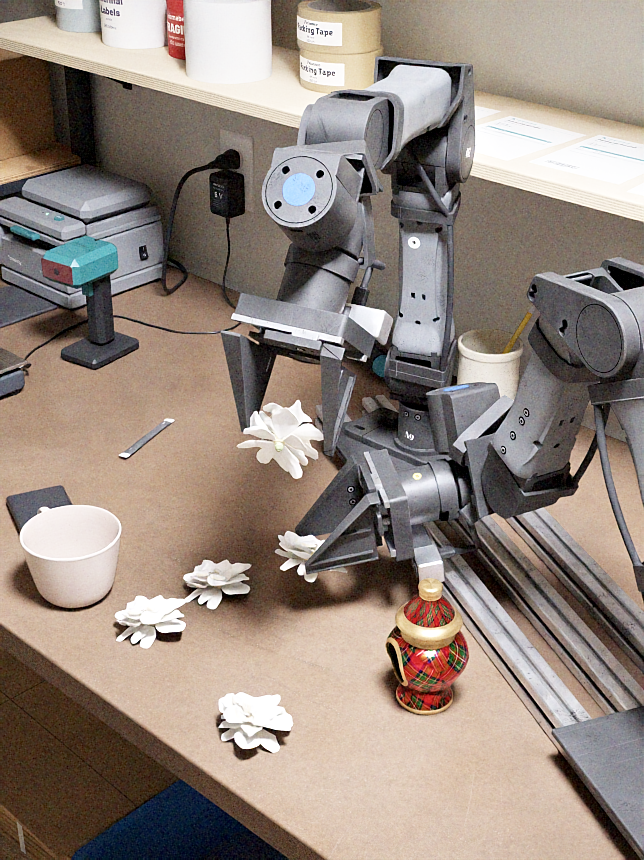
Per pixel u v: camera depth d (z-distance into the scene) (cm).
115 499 150.8
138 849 162.1
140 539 143.5
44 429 165.4
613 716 113.3
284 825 106.8
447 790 110.3
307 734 116.3
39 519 134.0
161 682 122.3
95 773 179.0
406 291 140.2
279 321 105.6
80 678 122.8
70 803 174.0
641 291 100.0
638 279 107.0
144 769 179.8
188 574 134.7
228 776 111.6
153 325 193.1
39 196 200.1
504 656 122.4
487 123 149.0
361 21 156.6
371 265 110.0
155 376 179.0
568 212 159.9
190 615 131.5
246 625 130.1
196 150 203.4
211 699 120.3
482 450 124.2
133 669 124.0
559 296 103.1
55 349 186.3
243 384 109.2
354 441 155.9
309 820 107.2
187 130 203.2
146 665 124.5
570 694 116.7
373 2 161.9
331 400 105.6
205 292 205.2
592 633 124.6
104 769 179.7
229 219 200.2
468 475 127.0
